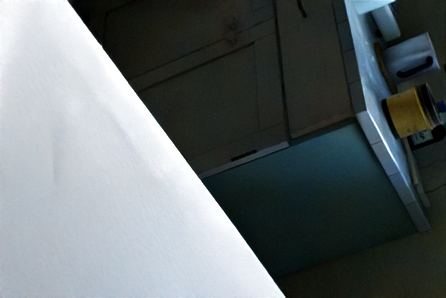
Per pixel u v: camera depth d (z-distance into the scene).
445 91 2.283
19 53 0.053
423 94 1.900
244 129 1.898
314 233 2.004
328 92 1.833
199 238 0.071
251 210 1.945
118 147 0.062
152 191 0.065
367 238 2.018
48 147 0.050
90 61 0.069
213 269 0.071
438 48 2.406
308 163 1.840
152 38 2.346
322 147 1.807
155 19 2.406
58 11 0.069
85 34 0.077
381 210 1.949
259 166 1.845
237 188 1.893
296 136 1.811
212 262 0.071
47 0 0.067
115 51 2.397
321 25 2.001
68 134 0.054
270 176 1.867
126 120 0.069
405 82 2.380
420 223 1.967
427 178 2.026
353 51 1.862
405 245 2.017
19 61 0.052
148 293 0.055
